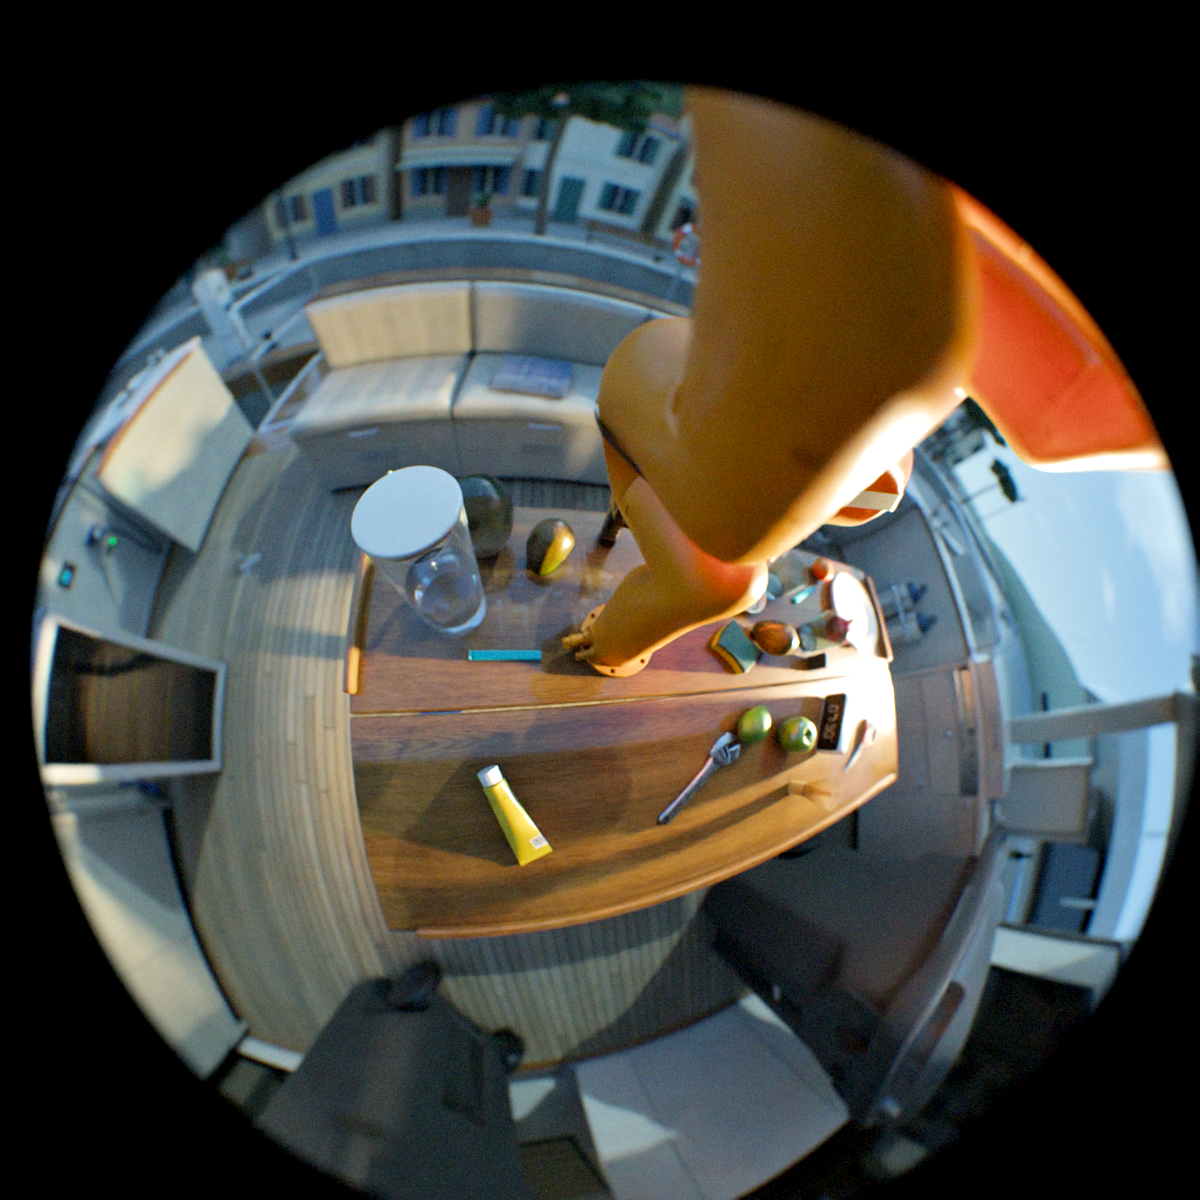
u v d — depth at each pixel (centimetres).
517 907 36.6
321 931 61.9
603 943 98.8
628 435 13.4
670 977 102.2
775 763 55.3
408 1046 34.8
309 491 92.6
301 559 88.7
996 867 35.3
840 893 71.5
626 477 21.4
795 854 113.4
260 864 58.5
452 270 52.7
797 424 5.5
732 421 6.8
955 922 31.8
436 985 62.7
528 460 114.9
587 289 70.2
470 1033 60.6
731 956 98.2
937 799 99.7
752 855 49.8
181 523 45.6
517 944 89.0
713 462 9.0
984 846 44.5
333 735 84.6
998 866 36.2
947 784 95.7
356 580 35.9
